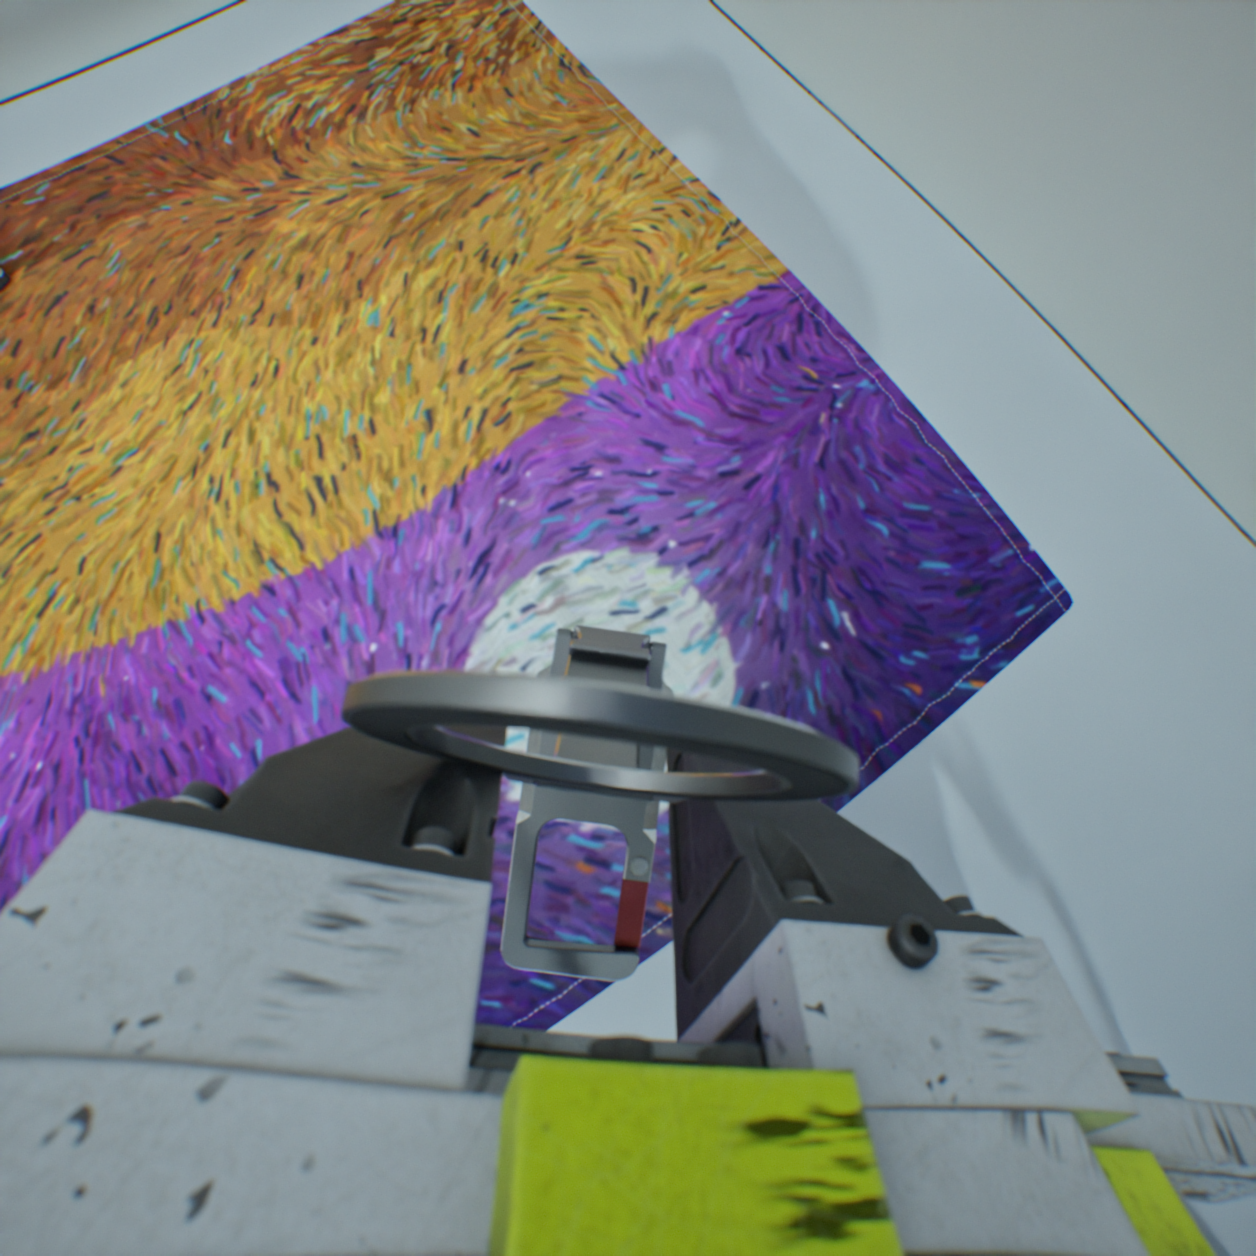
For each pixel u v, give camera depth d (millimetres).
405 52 383
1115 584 294
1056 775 273
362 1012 51
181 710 282
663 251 339
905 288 335
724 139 362
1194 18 221
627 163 356
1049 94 266
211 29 390
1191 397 286
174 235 349
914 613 290
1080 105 259
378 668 286
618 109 368
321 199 353
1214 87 225
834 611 290
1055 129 272
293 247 345
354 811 72
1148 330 286
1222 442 286
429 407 317
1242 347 259
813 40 348
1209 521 301
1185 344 276
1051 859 264
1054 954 255
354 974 53
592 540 299
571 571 296
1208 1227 232
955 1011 67
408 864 66
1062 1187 54
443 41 385
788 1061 63
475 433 313
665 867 265
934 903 85
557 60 379
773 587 293
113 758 277
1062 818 268
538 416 315
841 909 78
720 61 379
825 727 278
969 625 288
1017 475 307
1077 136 266
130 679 286
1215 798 269
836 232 344
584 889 263
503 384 320
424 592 294
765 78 375
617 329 327
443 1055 50
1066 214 288
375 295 335
